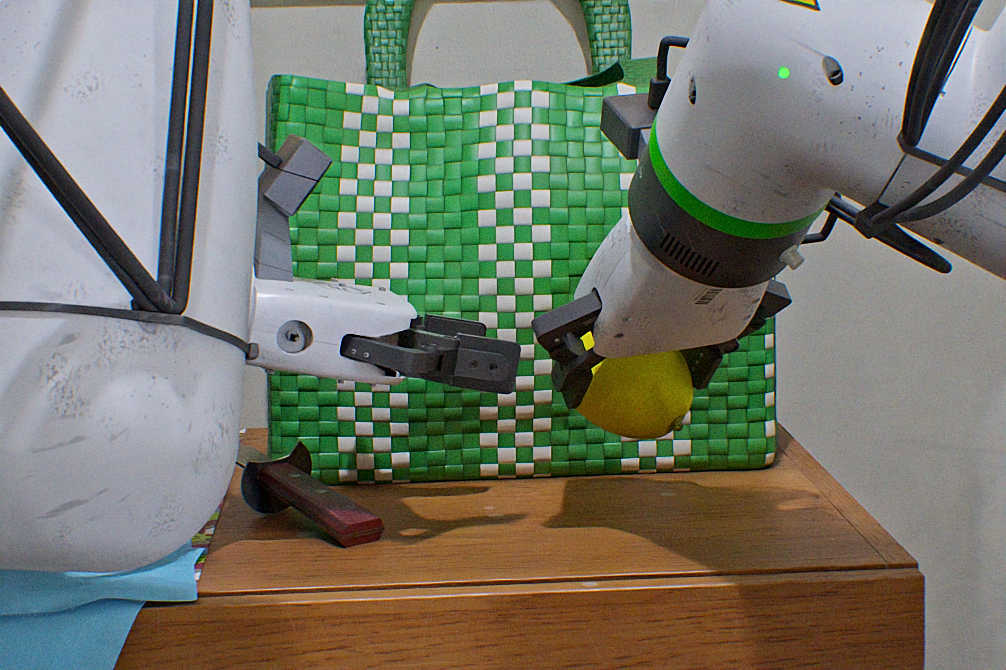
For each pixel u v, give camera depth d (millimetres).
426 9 1589
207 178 772
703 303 1203
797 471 1423
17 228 746
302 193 1228
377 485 1414
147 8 771
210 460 767
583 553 1222
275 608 1145
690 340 1245
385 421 1401
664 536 1257
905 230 1637
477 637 1155
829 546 1223
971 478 1671
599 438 1417
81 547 756
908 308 1647
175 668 1147
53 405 736
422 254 1394
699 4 1601
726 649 1164
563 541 1251
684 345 1251
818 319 1644
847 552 1209
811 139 1020
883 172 1016
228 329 780
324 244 1393
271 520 1323
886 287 1643
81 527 749
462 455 1413
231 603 1145
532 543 1248
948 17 854
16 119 702
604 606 1156
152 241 754
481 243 1389
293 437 1405
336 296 1226
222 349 775
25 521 748
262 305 1208
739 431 1421
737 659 1166
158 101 764
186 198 750
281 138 1391
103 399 738
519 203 1385
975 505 1674
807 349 1647
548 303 1386
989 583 1685
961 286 1647
